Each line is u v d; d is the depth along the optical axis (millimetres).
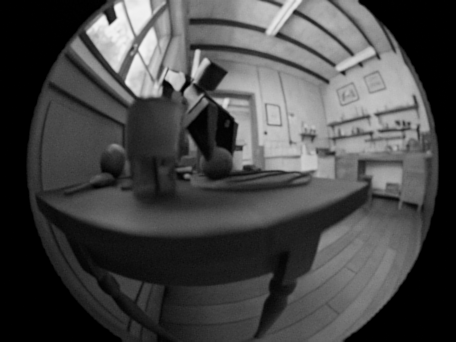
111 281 87
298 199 92
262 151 2354
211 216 72
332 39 956
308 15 660
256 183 153
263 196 112
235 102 4372
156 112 87
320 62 1750
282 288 140
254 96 2269
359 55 852
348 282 310
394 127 797
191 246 54
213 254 57
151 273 103
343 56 1243
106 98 245
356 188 91
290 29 1106
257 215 71
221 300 451
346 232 865
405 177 530
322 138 2719
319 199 84
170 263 51
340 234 878
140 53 499
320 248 794
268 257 138
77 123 139
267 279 608
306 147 2393
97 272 65
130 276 94
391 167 1042
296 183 136
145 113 83
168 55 947
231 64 2163
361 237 667
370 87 1169
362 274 288
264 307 157
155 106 86
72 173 133
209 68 218
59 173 83
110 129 311
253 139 2340
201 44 1567
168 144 99
